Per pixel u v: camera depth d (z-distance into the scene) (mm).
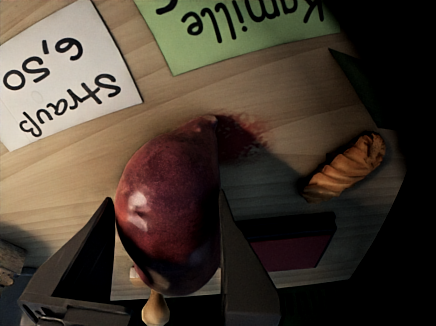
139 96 136
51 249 318
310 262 179
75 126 169
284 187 150
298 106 99
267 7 65
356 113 79
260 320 72
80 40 115
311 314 349
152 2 87
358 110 77
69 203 240
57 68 134
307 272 218
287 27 68
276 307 69
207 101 124
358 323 564
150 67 119
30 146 193
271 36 76
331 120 93
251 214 185
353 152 91
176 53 106
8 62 136
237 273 86
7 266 314
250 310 74
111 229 166
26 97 156
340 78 71
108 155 183
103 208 159
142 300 602
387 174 91
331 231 143
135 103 141
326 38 60
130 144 169
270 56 85
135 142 167
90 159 191
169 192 121
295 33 68
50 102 155
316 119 99
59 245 306
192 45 99
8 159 210
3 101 161
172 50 105
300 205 156
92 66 127
